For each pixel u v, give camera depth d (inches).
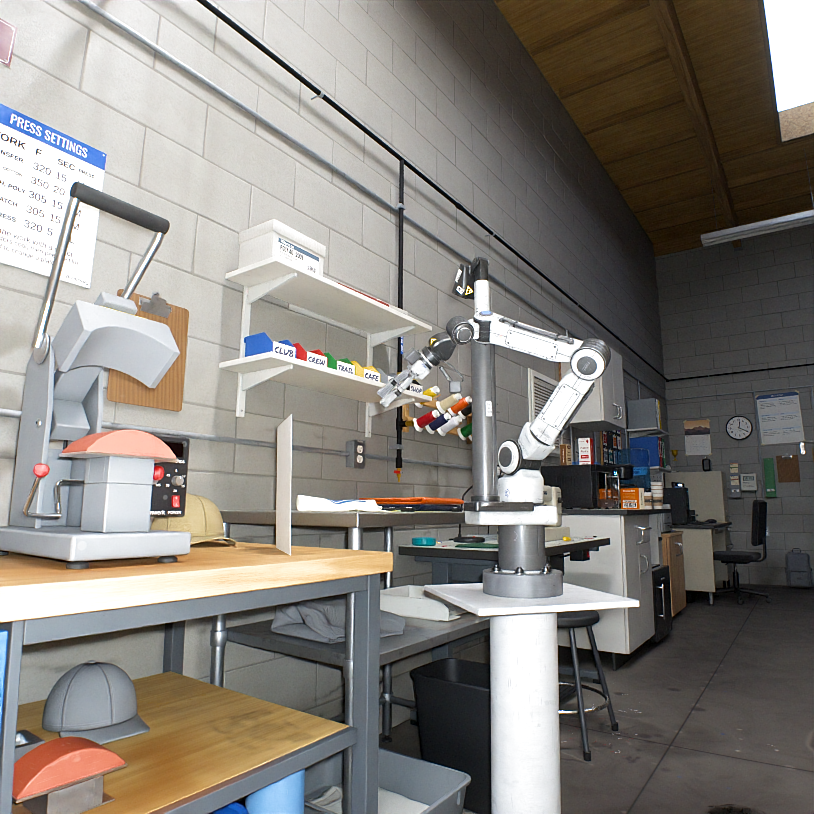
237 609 36.48
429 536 107.60
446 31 133.78
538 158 175.96
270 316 80.55
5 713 25.39
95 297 60.38
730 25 165.98
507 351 143.38
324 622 62.18
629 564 130.63
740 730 90.22
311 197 89.81
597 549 121.59
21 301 54.31
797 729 89.66
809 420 259.52
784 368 268.40
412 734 90.70
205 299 71.92
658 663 131.49
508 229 151.39
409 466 104.48
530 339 44.31
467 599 44.94
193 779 36.00
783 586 253.72
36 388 42.24
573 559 112.76
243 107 78.98
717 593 219.33
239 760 39.03
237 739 42.66
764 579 260.65
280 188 84.46
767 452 267.59
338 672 84.59
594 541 115.66
